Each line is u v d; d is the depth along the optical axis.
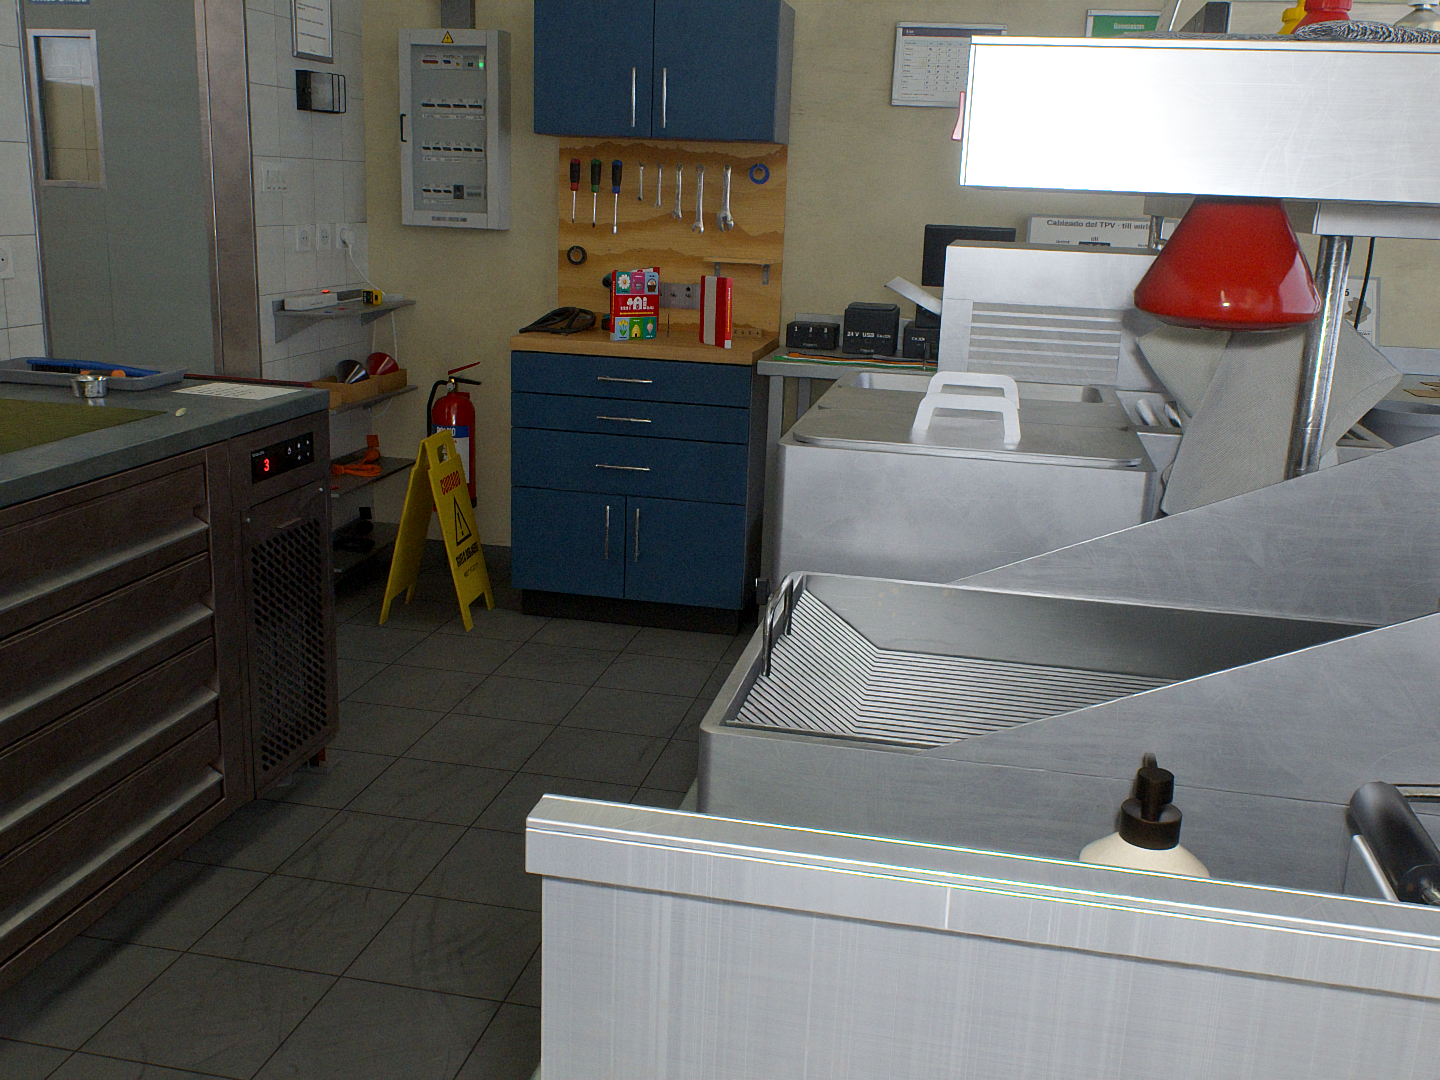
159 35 3.897
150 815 2.472
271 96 4.016
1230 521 1.170
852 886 0.342
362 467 4.581
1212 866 0.834
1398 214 1.094
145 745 2.419
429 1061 2.175
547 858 0.358
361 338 4.715
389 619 4.324
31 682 2.147
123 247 4.076
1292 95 0.725
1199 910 0.326
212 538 2.557
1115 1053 0.354
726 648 4.178
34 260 3.099
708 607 4.293
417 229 4.651
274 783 2.860
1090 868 0.341
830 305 4.431
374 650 4.038
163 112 3.950
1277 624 1.167
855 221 4.352
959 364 2.280
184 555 2.486
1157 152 0.745
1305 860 0.821
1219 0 3.995
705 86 4.054
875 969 0.362
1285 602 1.176
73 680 2.207
